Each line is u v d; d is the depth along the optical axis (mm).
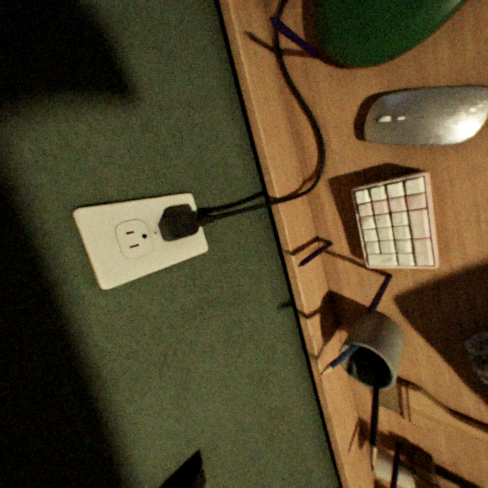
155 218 218
